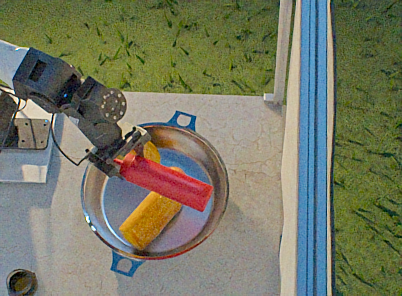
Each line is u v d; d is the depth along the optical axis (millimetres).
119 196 1645
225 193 1580
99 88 1302
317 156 550
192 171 1661
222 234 1611
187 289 1568
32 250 1616
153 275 1582
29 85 1305
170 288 1570
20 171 1674
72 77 1371
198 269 1583
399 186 2481
